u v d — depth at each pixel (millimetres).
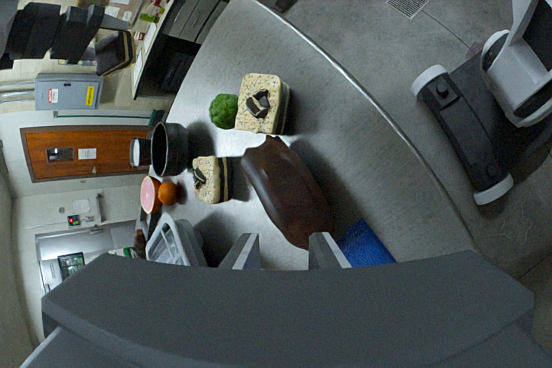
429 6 758
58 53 165
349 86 234
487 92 578
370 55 1029
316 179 273
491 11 535
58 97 1180
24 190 1498
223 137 386
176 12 1069
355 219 245
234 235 388
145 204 565
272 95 255
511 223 653
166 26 1119
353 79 232
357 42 1062
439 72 683
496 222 707
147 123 2373
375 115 220
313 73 261
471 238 166
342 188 252
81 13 151
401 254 212
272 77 251
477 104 617
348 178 247
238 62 350
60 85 1117
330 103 252
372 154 227
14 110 847
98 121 1850
